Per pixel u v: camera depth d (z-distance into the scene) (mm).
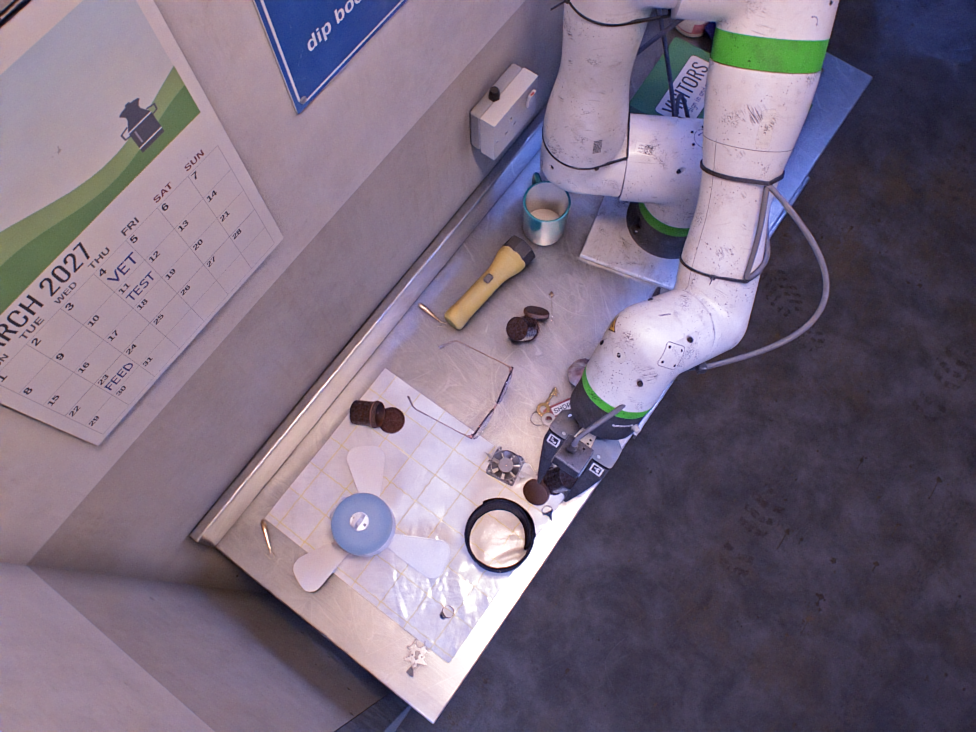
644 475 2157
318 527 1230
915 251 2374
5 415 665
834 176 2462
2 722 521
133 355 761
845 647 2006
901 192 2441
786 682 1980
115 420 800
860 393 2228
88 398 739
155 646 881
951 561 2073
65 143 544
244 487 1179
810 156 1445
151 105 592
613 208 1400
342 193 947
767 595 2050
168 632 962
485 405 1294
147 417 864
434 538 1223
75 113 537
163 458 951
